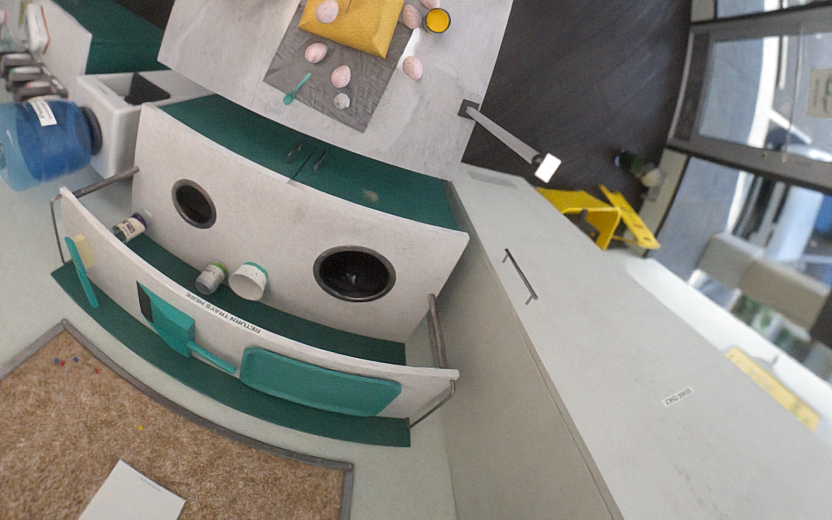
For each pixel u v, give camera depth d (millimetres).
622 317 339
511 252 705
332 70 908
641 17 1696
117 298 305
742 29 1138
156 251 587
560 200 1284
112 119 657
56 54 754
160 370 199
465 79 908
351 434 204
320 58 869
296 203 662
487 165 1587
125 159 709
